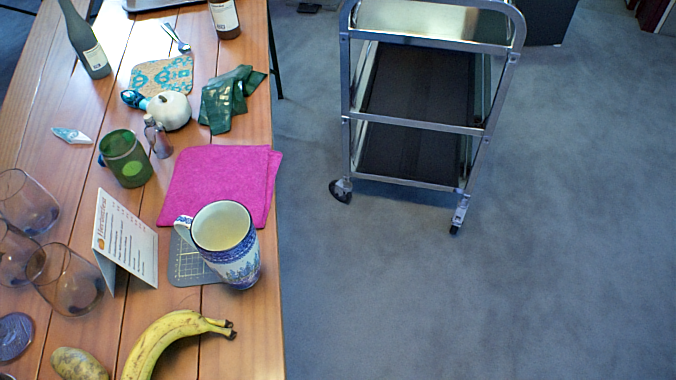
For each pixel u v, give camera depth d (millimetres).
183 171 829
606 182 1730
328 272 1539
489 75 1432
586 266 1508
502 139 1893
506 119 1968
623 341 1337
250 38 1101
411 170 1581
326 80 2174
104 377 584
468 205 1549
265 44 1082
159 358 621
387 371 1325
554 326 1383
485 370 1312
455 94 1391
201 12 1191
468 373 1309
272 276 698
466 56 1511
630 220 1615
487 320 1409
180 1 1201
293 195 1749
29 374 607
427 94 1395
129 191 813
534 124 1943
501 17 1145
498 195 1712
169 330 583
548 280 1483
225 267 592
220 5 1020
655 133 1889
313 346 1381
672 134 1882
